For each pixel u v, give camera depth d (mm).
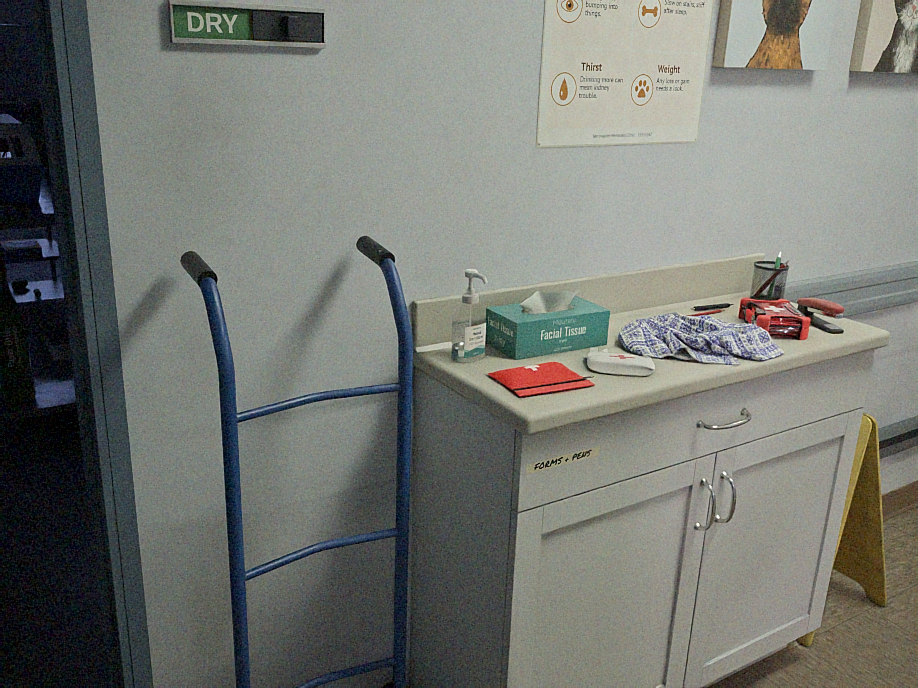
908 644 2341
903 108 2368
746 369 1689
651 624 1818
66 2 1209
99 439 1413
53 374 3437
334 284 1578
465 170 1660
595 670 1758
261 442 1590
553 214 1809
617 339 1812
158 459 1491
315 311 1573
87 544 2658
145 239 1373
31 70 8538
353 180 1539
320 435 1655
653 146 1906
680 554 1802
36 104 3957
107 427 1415
